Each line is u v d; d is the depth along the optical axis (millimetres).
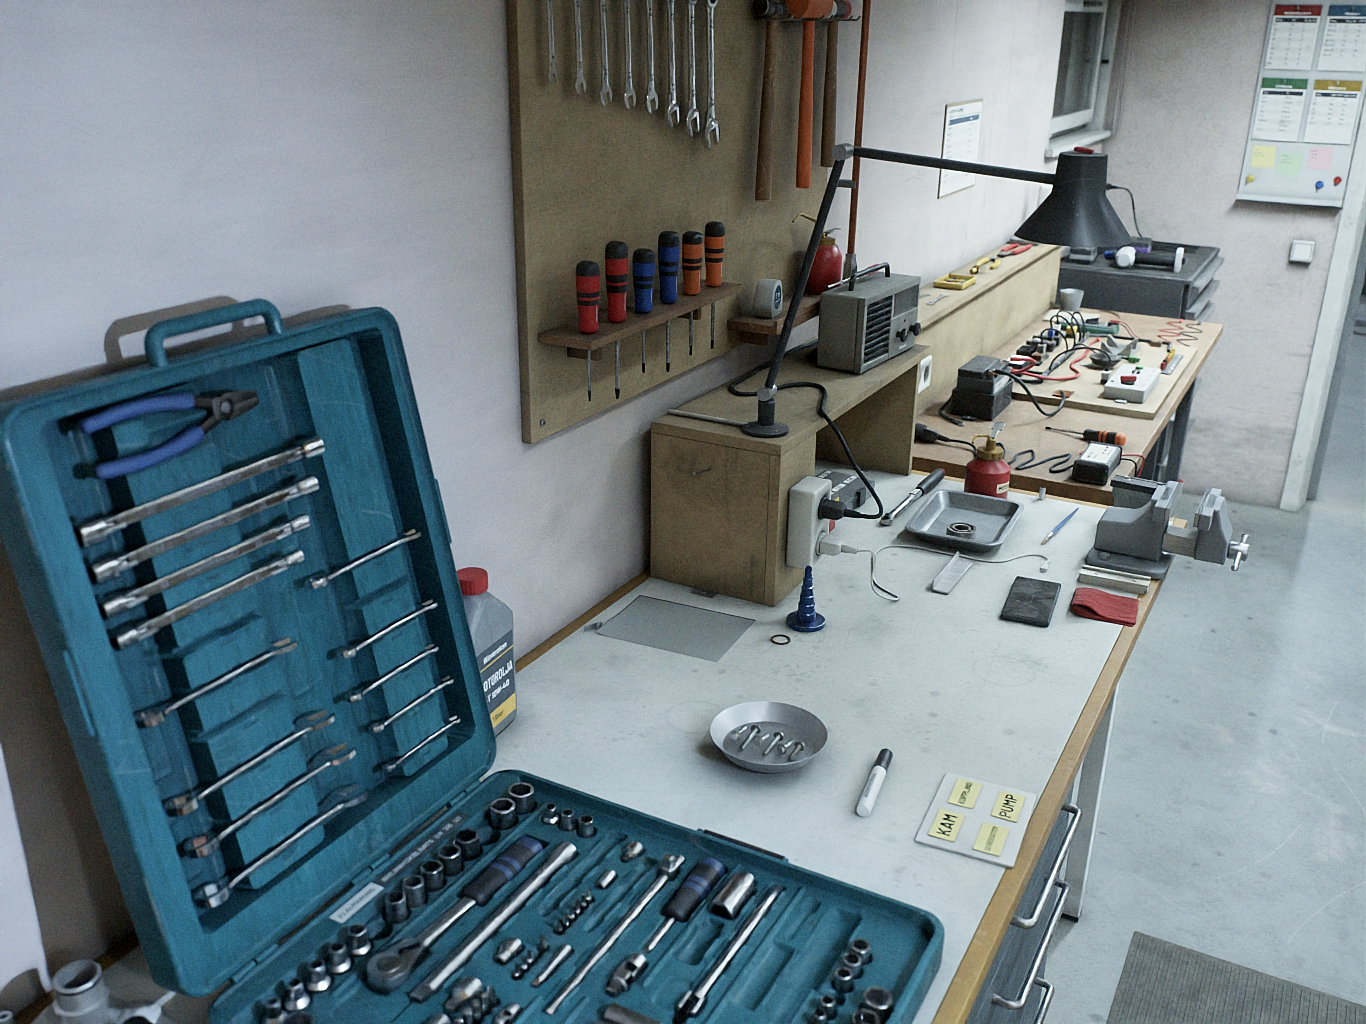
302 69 1227
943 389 3101
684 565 2009
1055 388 3073
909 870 1354
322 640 1273
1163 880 2746
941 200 3114
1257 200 4495
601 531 1926
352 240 1332
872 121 2597
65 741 1134
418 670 1355
